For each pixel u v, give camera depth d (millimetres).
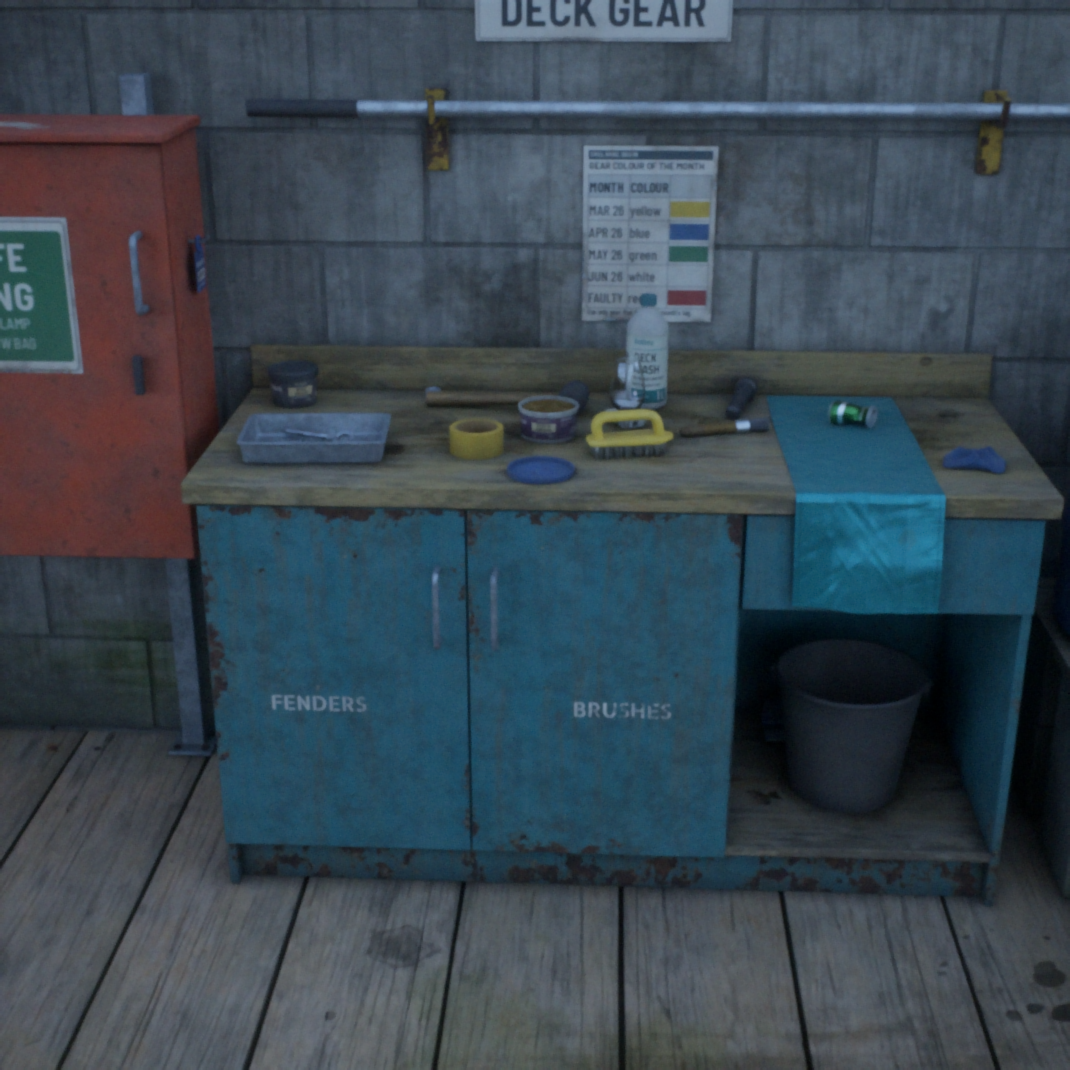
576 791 2944
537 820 2972
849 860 3024
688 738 2888
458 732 2910
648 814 2954
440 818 2983
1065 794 3025
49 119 2987
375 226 3199
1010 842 3219
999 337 3214
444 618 2823
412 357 3242
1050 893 3053
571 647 2831
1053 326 3200
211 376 3216
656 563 2760
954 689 3300
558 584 2785
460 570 2786
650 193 3139
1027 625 2785
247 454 2818
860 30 3006
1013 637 2832
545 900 3034
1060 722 3067
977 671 3100
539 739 2906
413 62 3073
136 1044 2651
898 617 3405
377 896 3047
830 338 3235
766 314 3223
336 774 2958
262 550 2792
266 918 2982
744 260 3184
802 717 3049
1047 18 2979
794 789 3167
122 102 3048
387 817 2988
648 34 3025
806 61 3033
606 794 2943
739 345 3251
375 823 2995
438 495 2721
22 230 2893
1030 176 3091
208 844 3217
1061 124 3050
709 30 3016
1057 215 3116
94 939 2923
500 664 2852
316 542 2780
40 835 3249
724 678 2838
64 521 3112
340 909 3007
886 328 3221
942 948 2891
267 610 2836
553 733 2900
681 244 3174
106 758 3545
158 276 2913
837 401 3016
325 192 3179
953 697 3308
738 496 2691
